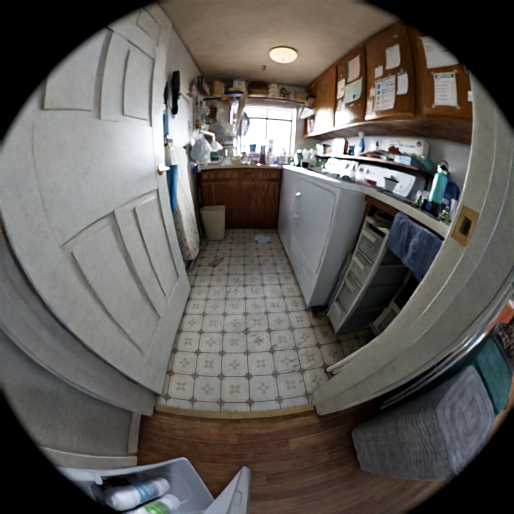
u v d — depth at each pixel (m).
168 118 0.777
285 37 0.494
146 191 0.623
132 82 0.257
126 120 0.352
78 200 0.264
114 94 0.218
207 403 0.651
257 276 1.513
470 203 0.107
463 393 0.154
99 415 0.272
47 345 0.159
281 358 0.897
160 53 0.262
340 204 0.744
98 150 0.281
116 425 0.325
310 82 1.343
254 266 1.635
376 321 0.871
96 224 0.363
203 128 1.479
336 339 0.994
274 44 0.613
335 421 0.566
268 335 1.028
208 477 0.319
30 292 0.137
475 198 0.096
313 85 1.329
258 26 0.362
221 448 0.461
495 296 0.074
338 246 0.897
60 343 0.202
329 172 1.113
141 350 0.582
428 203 0.377
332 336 1.015
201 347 0.925
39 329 0.144
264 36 0.497
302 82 1.382
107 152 0.323
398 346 0.259
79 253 0.297
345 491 0.216
